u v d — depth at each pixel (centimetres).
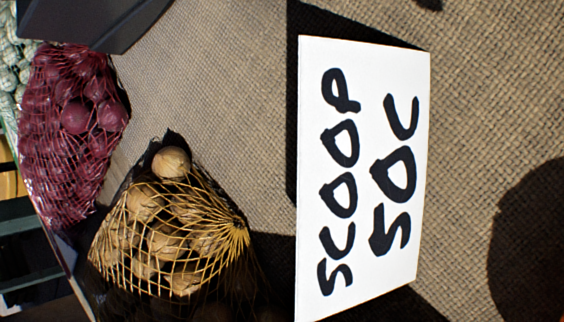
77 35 22.1
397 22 15.4
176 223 20.7
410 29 15.1
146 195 20.4
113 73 27.4
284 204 19.8
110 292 21.9
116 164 28.5
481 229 14.4
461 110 14.4
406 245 15.4
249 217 21.2
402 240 15.2
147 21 23.1
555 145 12.3
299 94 11.7
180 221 20.9
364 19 16.2
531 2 12.1
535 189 13.0
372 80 13.2
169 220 19.9
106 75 25.8
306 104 11.9
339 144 12.8
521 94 12.9
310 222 12.5
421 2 14.6
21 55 33.5
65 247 35.3
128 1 20.9
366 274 14.4
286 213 19.8
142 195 20.4
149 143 25.6
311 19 17.6
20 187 170.6
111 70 27.5
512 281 13.7
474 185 14.4
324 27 17.3
